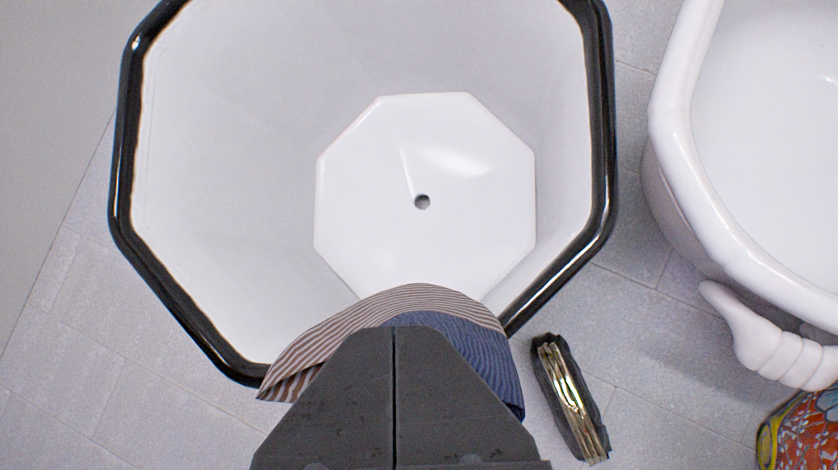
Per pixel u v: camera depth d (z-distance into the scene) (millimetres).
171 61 342
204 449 557
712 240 302
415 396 161
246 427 553
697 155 308
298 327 357
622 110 528
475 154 516
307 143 511
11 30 480
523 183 505
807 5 428
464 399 159
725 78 473
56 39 522
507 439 144
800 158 459
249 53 378
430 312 240
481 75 458
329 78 461
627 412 496
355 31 423
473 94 519
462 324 238
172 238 333
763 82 471
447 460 138
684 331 496
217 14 343
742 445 477
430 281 509
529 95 404
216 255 352
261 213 437
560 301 517
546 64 345
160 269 305
